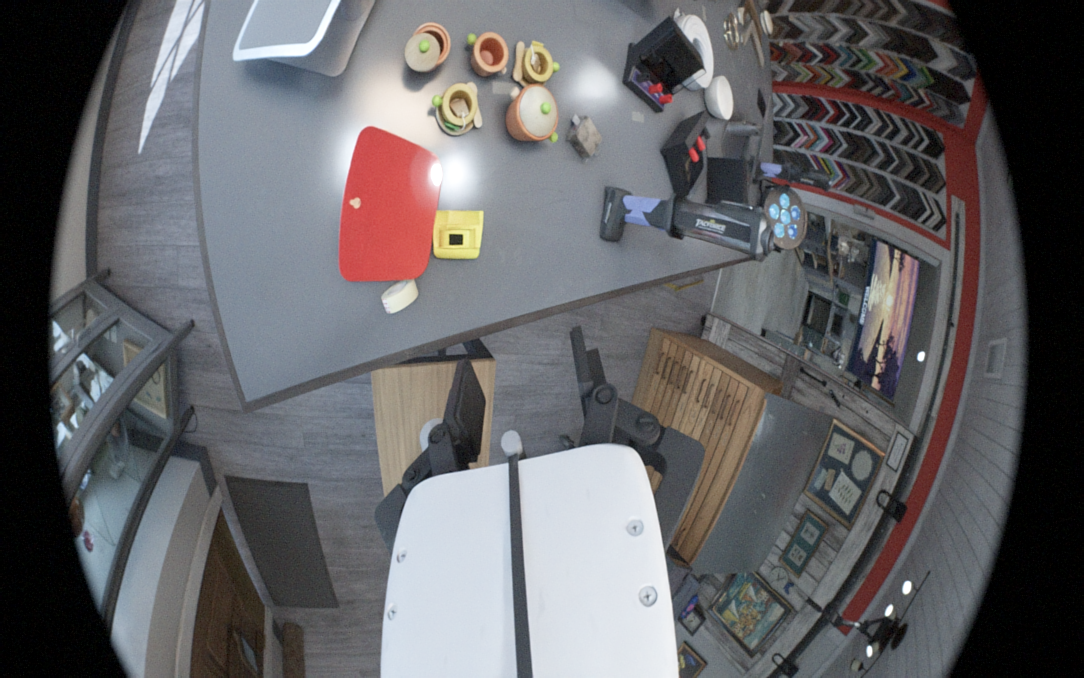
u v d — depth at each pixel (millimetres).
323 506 1243
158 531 312
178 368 638
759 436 1427
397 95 337
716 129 713
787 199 871
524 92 368
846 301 4985
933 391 666
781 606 1521
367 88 311
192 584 399
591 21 436
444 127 378
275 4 142
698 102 643
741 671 1651
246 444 933
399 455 679
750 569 1670
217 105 179
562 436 1951
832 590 1152
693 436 1785
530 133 394
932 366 695
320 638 1409
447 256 433
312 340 372
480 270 491
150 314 483
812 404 1659
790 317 5213
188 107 398
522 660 51
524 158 469
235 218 254
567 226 552
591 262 607
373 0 259
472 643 61
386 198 352
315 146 298
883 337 1059
